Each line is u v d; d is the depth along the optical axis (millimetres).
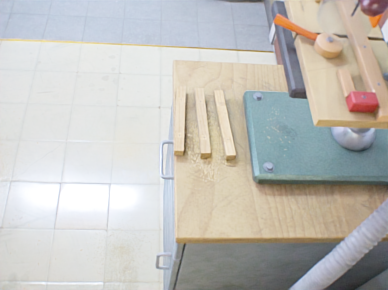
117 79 2040
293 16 733
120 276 1533
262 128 947
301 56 686
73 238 1591
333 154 930
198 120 959
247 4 2460
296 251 945
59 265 1529
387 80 671
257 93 993
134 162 1800
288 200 895
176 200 867
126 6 2335
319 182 908
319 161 916
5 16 2195
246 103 990
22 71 2004
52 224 1611
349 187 929
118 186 1730
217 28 2316
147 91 2019
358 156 935
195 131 965
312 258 994
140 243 1610
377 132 979
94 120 1895
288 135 945
